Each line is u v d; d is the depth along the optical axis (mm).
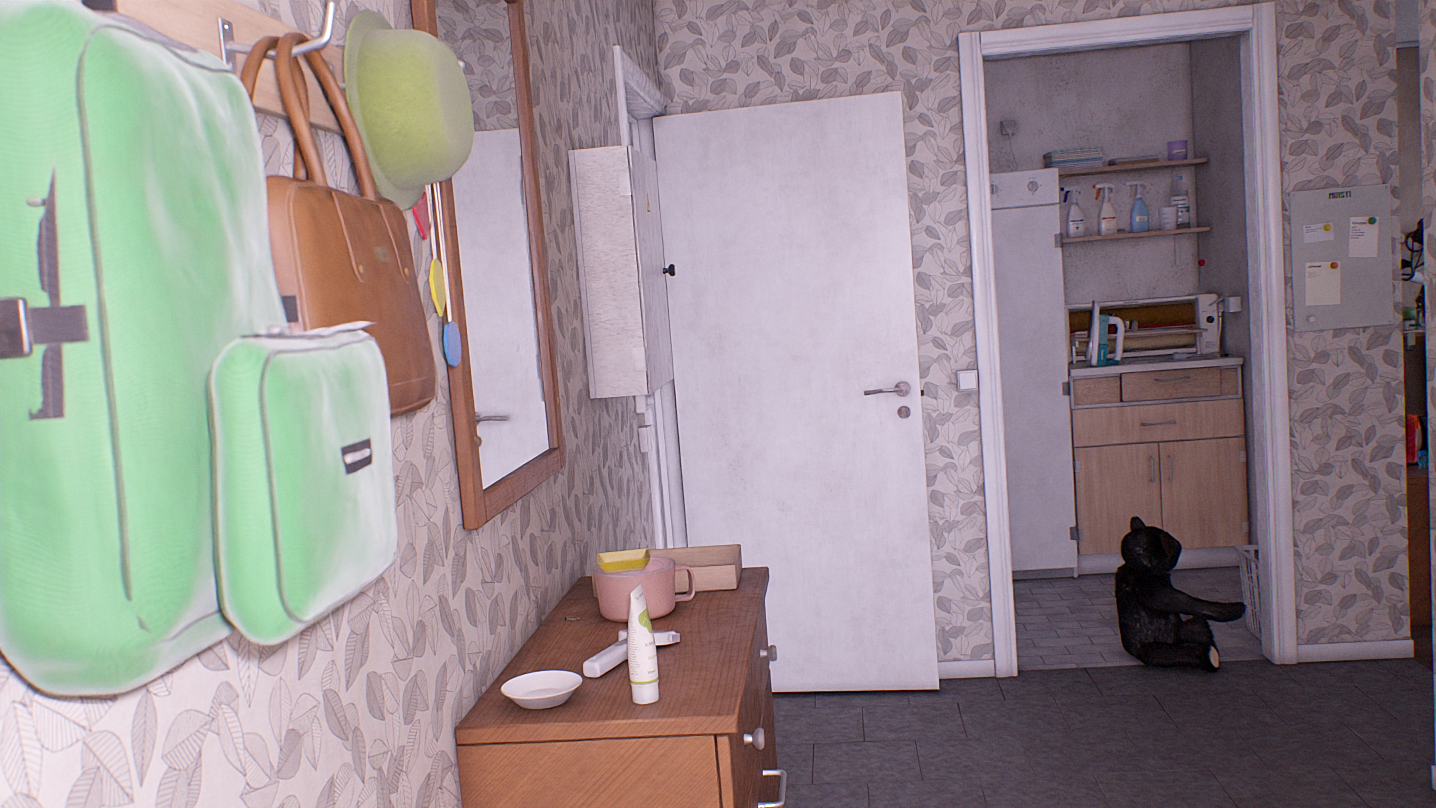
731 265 4041
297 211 955
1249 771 3285
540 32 2378
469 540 1714
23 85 654
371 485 804
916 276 4081
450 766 1571
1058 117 5749
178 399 699
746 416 4088
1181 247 5757
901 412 3983
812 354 4025
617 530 2809
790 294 4016
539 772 1588
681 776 1570
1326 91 3896
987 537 4139
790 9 4029
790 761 3604
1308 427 4010
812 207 3972
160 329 690
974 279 4047
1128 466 5294
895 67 4016
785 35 4039
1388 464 3998
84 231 665
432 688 1525
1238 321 5241
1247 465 5255
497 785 1595
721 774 1566
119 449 669
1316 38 3882
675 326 4098
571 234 2534
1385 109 3885
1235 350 5307
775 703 4102
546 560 2138
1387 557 4029
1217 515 5279
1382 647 4054
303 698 1171
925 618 4054
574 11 2730
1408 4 6654
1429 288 2948
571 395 2428
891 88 4024
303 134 1010
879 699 4059
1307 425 4009
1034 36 3947
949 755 3552
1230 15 3883
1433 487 2998
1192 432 5253
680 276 4076
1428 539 4339
